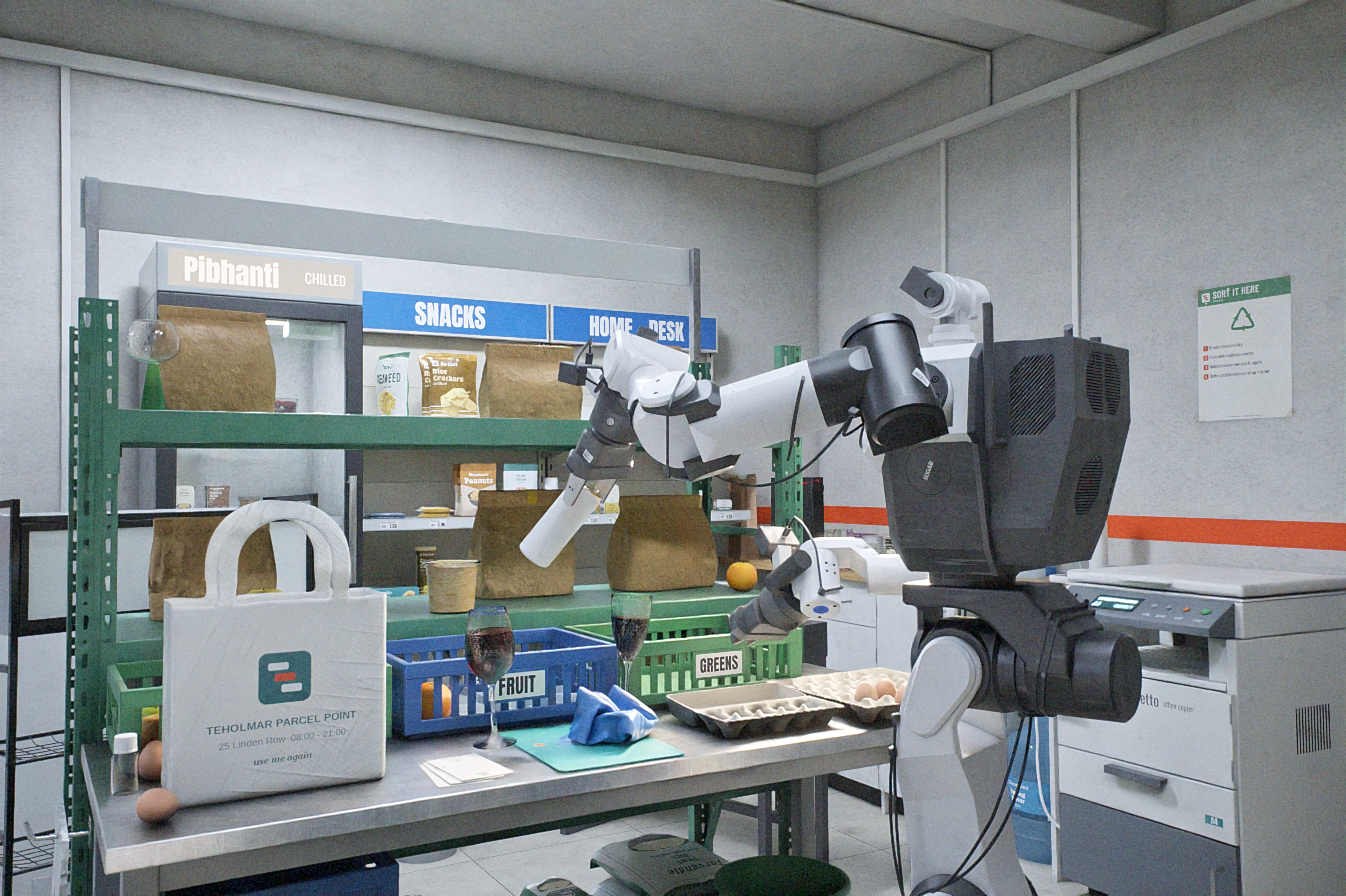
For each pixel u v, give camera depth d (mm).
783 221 5276
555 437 2361
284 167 4153
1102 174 3961
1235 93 3539
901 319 1396
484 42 4297
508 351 2610
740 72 4621
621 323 4716
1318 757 3047
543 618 2338
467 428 2265
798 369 1396
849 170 5110
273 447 2480
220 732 1541
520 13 4032
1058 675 1419
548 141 4640
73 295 3804
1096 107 3988
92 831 1923
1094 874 3239
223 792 1541
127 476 3870
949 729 1495
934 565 1508
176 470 3357
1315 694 3049
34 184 3758
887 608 4088
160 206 2401
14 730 2561
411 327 4267
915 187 4787
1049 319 4156
